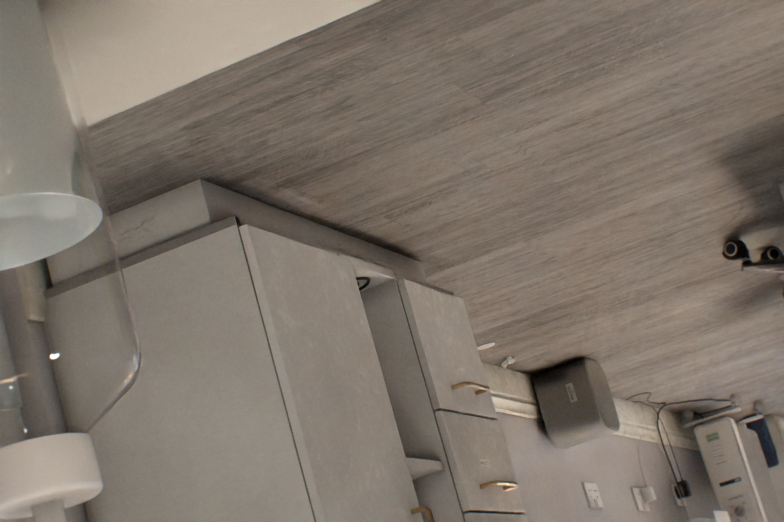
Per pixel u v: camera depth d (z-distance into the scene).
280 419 3.021
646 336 5.707
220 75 2.738
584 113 3.383
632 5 2.915
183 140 2.960
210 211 3.153
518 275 4.472
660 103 3.448
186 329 3.115
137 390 3.134
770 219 4.616
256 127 2.993
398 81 2.963
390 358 3.724
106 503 3.125
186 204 3.162
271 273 3.123
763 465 7.739
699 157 3.883
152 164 3.030
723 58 3.291
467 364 3.921
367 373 3.367
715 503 7.710
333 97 2.954
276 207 3.433
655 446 7.091
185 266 3.133
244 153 3.098
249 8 0.616
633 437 6.801
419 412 3.682
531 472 5.526
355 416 3.240
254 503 3.017
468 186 3.635
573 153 3.609
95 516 3.130
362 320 3.440
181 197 3.168
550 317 5.048
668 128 3.618
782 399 8.015
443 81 3.019
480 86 3.090
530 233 4.116
